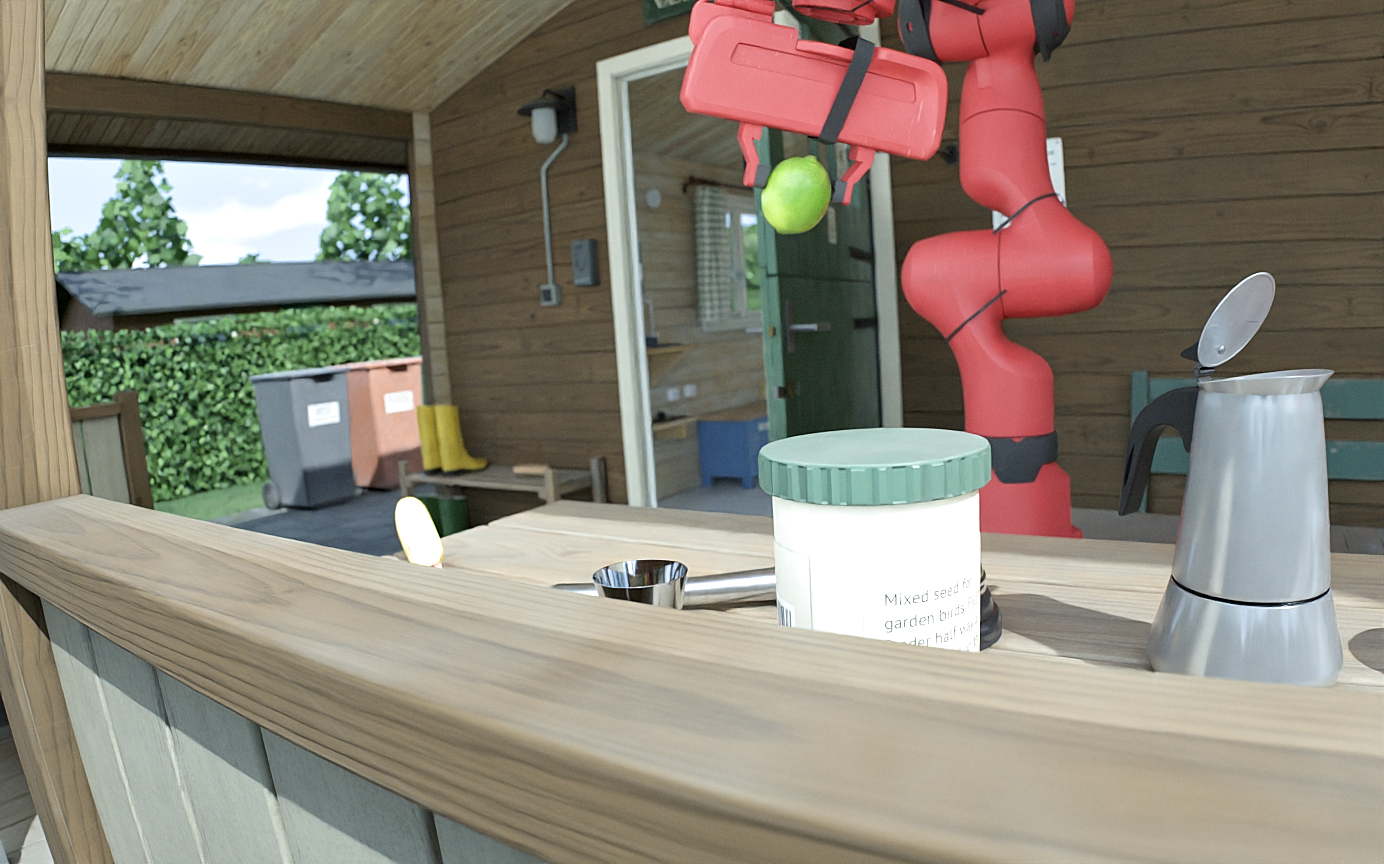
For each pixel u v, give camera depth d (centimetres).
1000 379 97.2
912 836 14.4
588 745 18.7
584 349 328.5
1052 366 235.2
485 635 25.9
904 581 32.8
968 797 15.3
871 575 32.9
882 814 15.0
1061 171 223.9
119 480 252.6
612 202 308.2
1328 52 179.8
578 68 308.4
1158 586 56.0
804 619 34.9
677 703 20.5
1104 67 212.1
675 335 523.2
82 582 37.8
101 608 36.5
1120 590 56.9
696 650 23.8
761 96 59.4
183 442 637.7
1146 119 209.2
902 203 251.2
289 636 26.4
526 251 337.1
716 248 531.9
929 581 33.0
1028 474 97.8
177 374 623.3
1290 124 188.8
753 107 59.6
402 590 31.1
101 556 38.5
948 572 33.3
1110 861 12.7
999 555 66.9
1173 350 216.0
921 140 61.9
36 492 56.8
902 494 31.9
